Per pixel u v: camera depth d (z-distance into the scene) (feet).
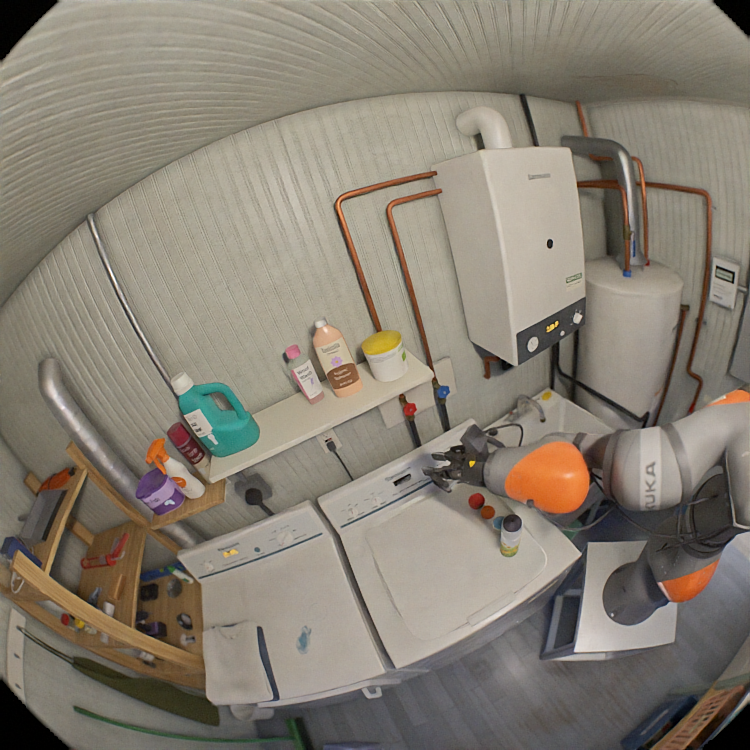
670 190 2.475
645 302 2.706
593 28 0.681
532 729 1.881
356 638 2.289
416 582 2.705
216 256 2.327
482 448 1.802
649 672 1.717
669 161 2.208
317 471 3.732
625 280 2.948
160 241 2.048
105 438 2.440
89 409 2.251
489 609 2.166
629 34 0.568
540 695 2.437
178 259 2.189
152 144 1.274
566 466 1.370
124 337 2.214
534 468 1.494
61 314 1.786
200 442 2.962
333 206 2.538
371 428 3.760
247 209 2.262
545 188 2.260
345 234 2.576
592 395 4.038
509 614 2.399
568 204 2.428
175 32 0.416
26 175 0.476
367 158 2.434
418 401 3.776
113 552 2.302
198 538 3.251
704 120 1.239
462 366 3.903
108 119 0.689
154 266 2.112
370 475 3.547
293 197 2.370
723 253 2.090
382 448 3.971
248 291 2.576
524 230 2.367
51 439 2.075
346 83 1.675
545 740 1.568
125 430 2.528
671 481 0.894
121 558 2.256
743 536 2.368
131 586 1.984
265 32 0.711
